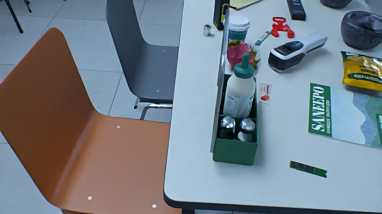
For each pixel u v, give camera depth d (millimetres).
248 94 764
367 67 1008
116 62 2351
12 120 856
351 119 901
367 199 723
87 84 2156
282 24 1267
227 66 1061
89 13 2855
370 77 983
